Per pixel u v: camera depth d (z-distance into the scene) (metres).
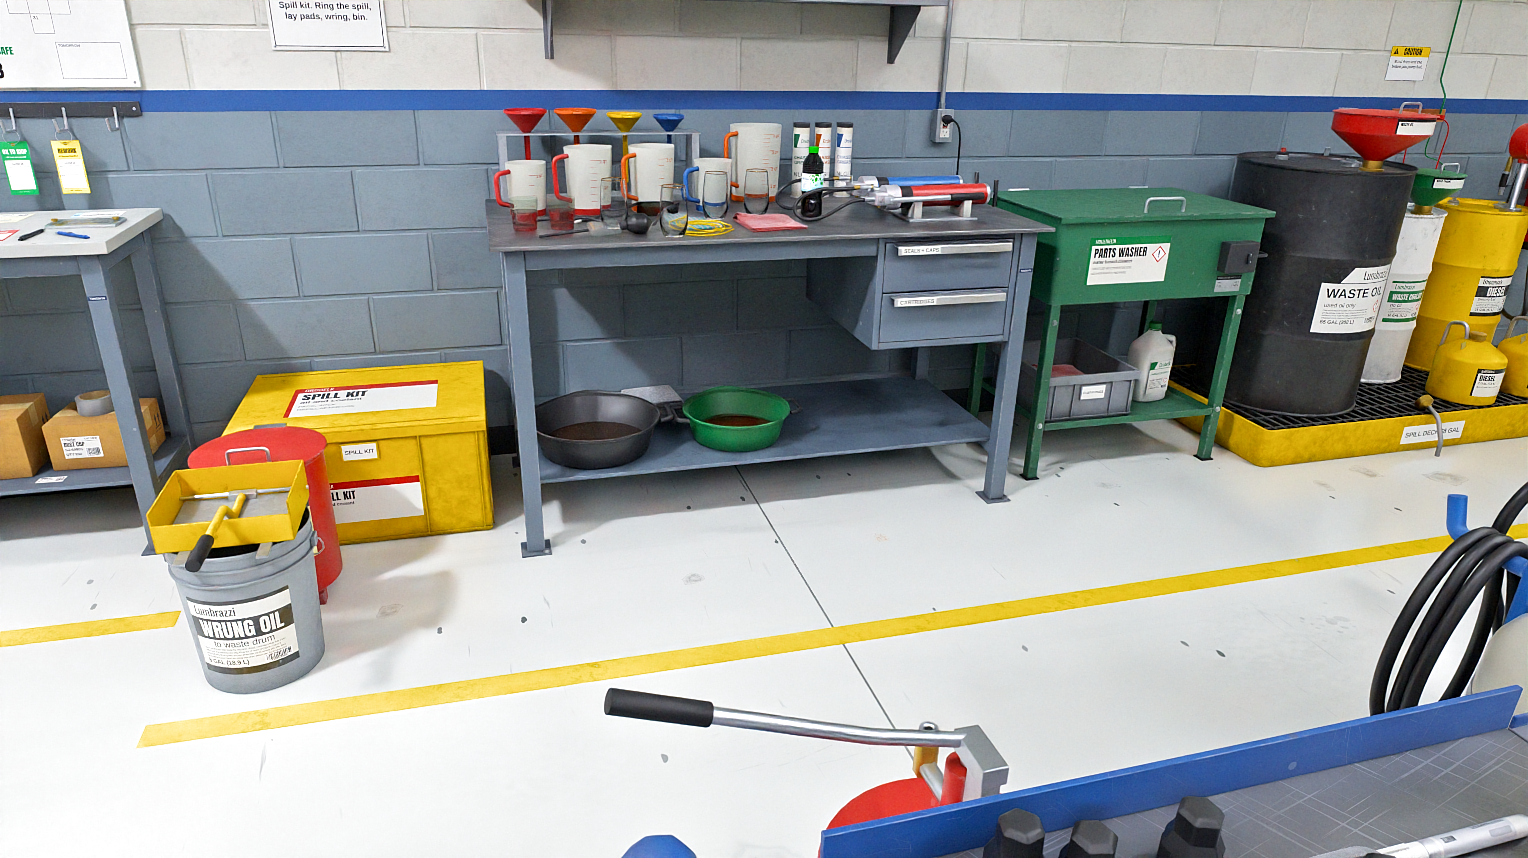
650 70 3.068
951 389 3.820
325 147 2.898
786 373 3.603
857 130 3.324
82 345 2.919
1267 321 3.443
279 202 2.920
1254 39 3.603
